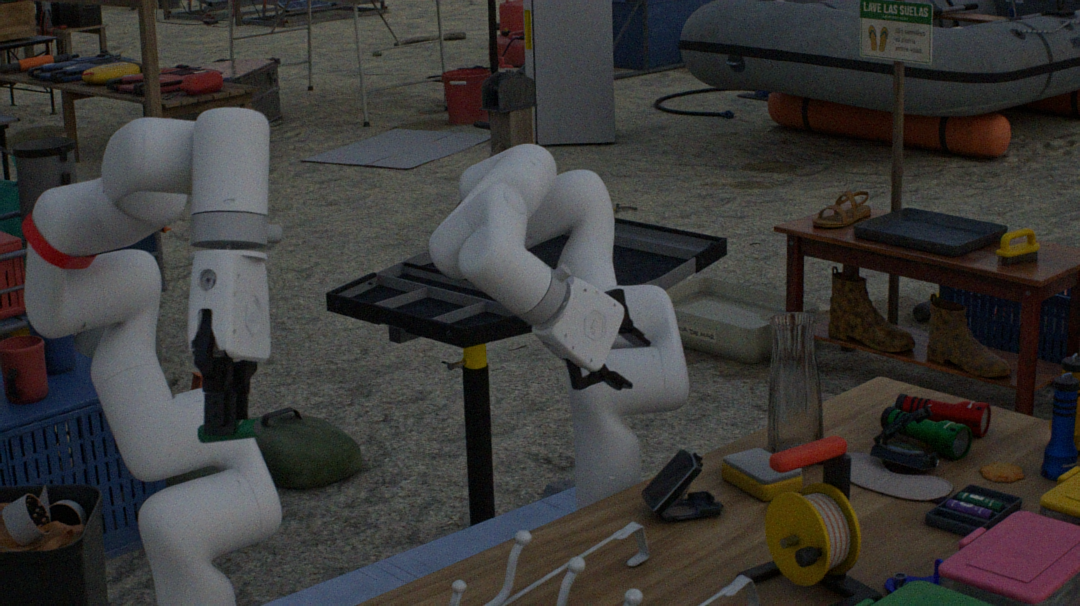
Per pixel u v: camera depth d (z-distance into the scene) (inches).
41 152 188.21
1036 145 316.66
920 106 281.05
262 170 60.25
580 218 93.62
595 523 81.66
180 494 72.27
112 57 344.31
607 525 81.38
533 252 135.46
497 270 78.30
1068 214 260.73
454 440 172.63
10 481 136.80
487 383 124.78
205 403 59.68
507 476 162.69
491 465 126.93
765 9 279.64
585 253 93.20
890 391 98.61
